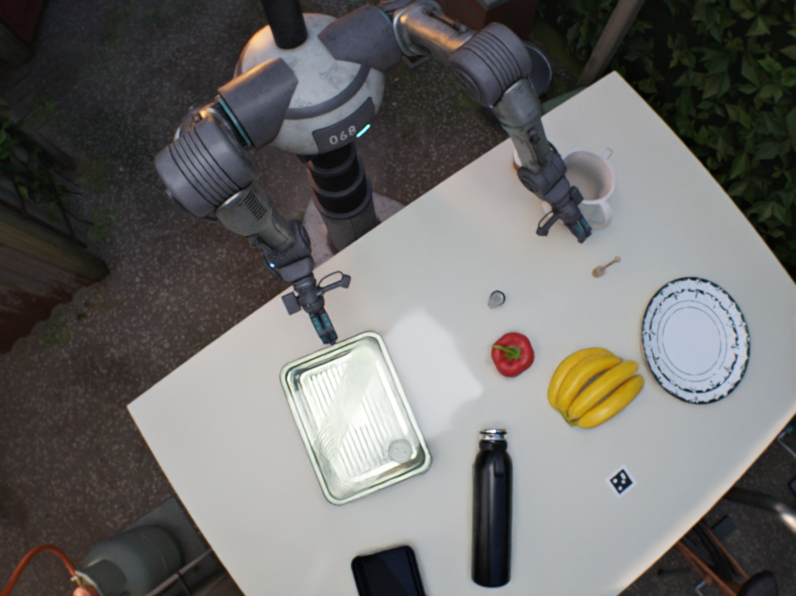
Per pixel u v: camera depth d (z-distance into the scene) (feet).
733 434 2.777
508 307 2.970
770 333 2.927
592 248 3.059
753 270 3.030
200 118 1.802
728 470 2.725
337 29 2.107
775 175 4.551
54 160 5.737
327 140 2.265
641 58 5.262
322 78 2.094
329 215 3.681
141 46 6.467
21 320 5.177
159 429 2.792
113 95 6.264
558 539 2.652
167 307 5.545
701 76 4.645
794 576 4.752
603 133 3.256
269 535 2.658
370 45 2.143
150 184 5.918
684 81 4.799
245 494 2.711
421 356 2.902
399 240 3.067
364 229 4.120
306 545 2.647
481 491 2.529
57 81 6.366
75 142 6.093
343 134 2.276
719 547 3.930
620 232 3.085
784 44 3.607
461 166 5.954
